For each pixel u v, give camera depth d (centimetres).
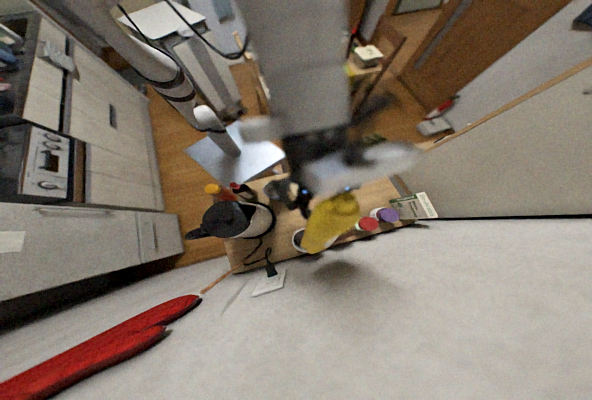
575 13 88.7
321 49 9.1
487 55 125.3
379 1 182.6
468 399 8.5
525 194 30.8
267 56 9.8
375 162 9.7
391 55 114.5
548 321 11.4
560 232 23.5
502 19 112.5
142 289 72.0
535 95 25.2
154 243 106.5
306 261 45.1
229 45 195.6
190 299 32.5
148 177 139.1
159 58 29.2
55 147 85.3
